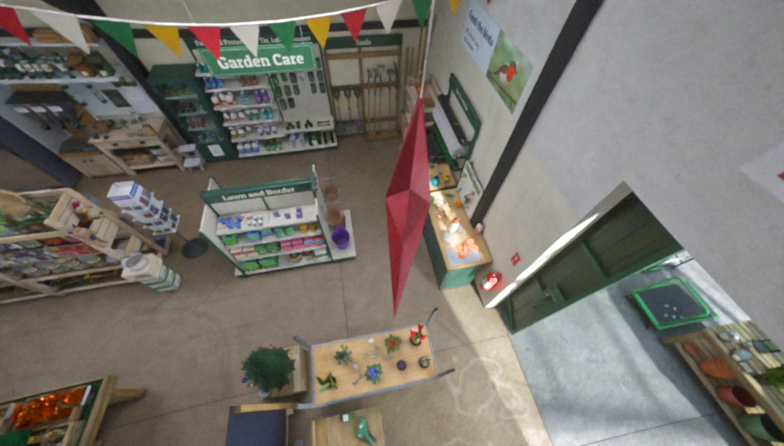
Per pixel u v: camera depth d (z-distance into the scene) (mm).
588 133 2034
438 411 3583
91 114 4900
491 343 4057
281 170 5715
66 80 4113
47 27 3935
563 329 4204
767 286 1293
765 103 1217
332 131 6191
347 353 2858
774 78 1188
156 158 5498
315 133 5923
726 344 3504
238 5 4065
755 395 3310
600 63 1869
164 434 3372
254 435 2303
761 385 3285
